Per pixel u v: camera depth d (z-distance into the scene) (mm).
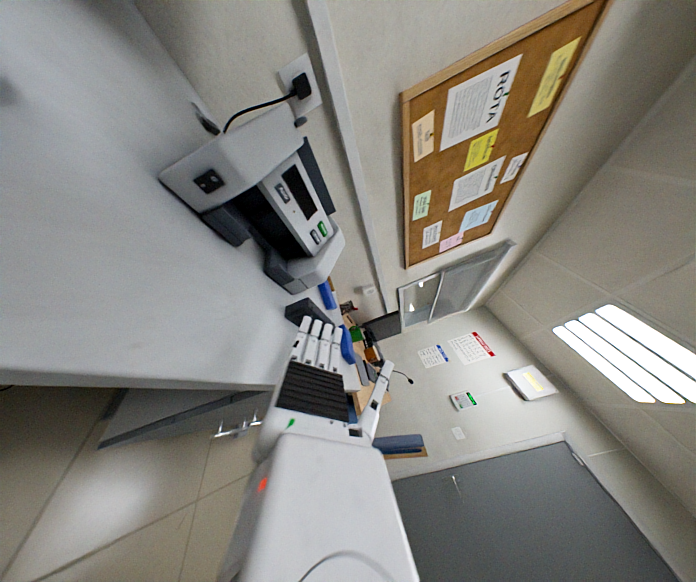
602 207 831
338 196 606
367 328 1288
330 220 456
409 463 1487
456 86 437
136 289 131
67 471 406
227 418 518
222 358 175
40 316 88
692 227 634
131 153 169
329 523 59
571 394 1385
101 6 205
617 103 575
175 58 322
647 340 861
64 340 92
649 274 776
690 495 936
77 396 458
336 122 450
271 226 339
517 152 617
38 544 347
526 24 377
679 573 882
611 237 843
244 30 317
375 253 855
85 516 404
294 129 248
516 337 1732
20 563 326
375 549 58
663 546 933
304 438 81
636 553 955
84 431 447
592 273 969
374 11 333
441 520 1258
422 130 495
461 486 1316
